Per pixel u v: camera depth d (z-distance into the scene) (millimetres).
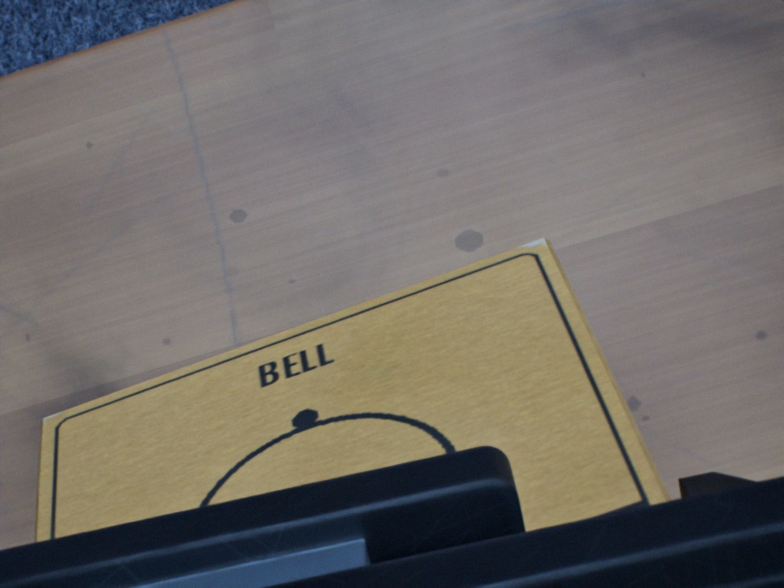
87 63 255
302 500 121
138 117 254
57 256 256
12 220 257
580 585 100
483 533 118
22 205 257
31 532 256
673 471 245
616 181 246
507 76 248
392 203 250
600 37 246
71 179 256
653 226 245
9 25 1081
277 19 252
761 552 99
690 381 244
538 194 247
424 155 249
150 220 254
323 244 251
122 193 255
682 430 245
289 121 252
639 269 245
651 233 245
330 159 251
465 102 248
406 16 250
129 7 1071
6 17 1081
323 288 251
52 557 122
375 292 250
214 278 253
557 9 247
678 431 245
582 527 105
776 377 243
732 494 104
